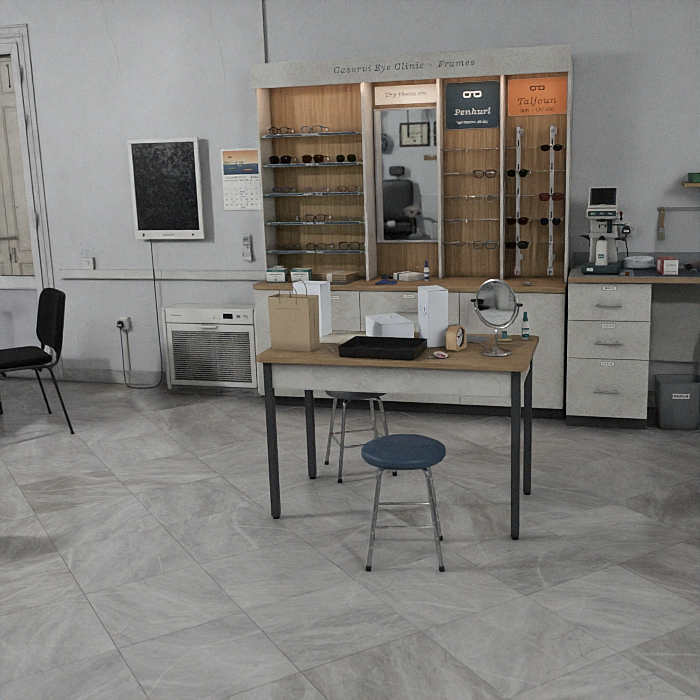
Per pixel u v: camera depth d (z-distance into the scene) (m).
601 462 4.621
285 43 5.715
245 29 5.768
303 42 5.682
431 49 5.473
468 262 5.648
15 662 2.958
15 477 4.691
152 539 3.873
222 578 3.495
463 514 4.026
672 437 4.971
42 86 6.256
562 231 5.448
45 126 6.316
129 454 4.995
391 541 3.773
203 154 6.031
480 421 5.378
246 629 3.114
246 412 5.729
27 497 4.406
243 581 3.465
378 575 3.477
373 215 5.696
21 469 4.810
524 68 5.065
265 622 3.156
